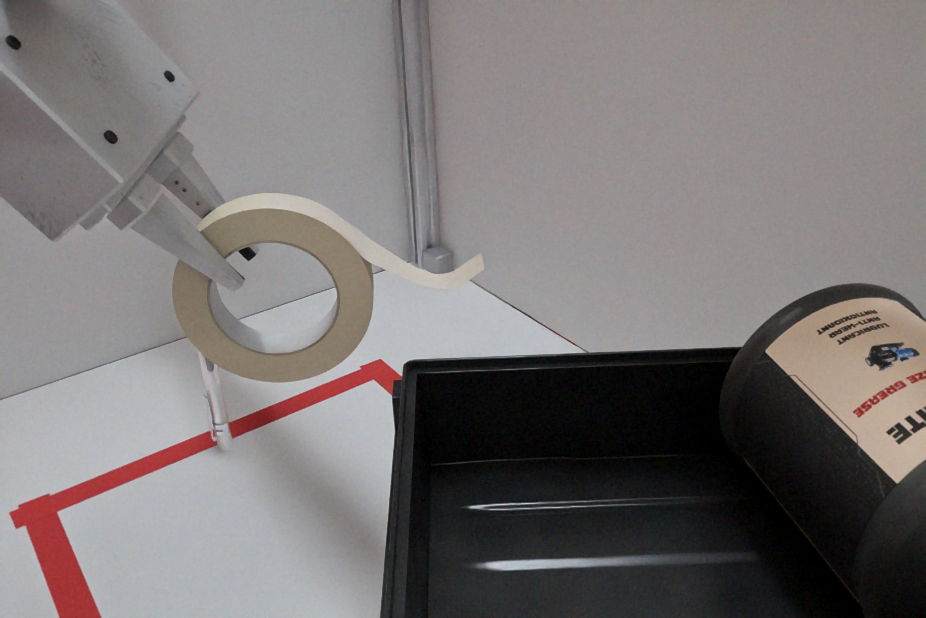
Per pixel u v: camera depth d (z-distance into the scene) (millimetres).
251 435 855
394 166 1098
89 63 392
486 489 375
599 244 890
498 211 1018
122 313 965
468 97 997
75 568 711
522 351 968
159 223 406
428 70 1037
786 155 677
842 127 632
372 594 676
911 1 565
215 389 801
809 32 630
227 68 929
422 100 1056
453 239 1120
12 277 883
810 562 335
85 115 370
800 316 329
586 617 316
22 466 826
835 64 621
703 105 728
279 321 1044
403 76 1043
